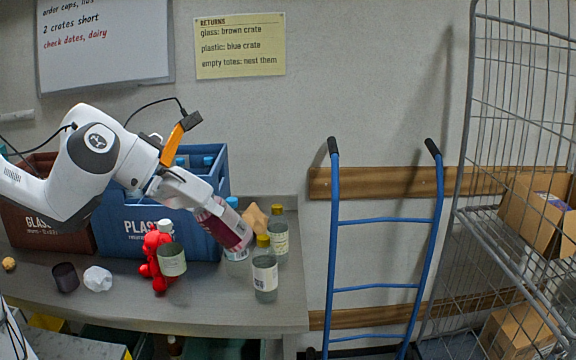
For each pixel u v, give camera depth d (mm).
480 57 1042
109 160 471
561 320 618
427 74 1170
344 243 1410
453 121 1236
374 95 1196
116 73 1120
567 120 1237
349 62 1153
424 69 1163
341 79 1174
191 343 1217
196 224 960
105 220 950
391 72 1167
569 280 1722
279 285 916
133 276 923
